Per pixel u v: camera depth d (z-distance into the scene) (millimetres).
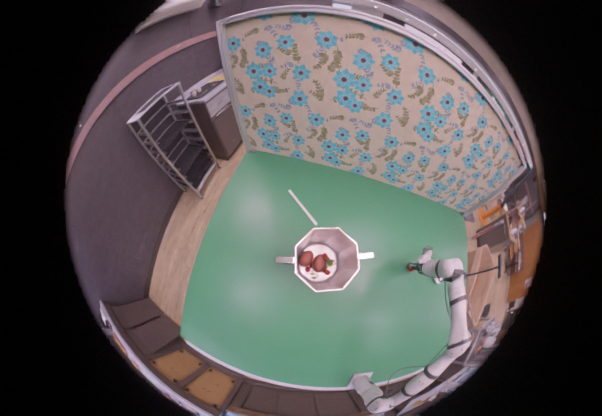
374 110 522
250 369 380
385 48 275
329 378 376
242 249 679
